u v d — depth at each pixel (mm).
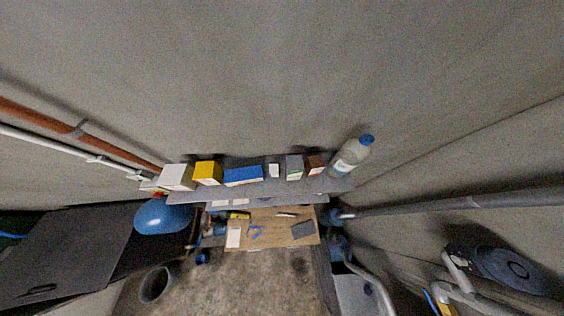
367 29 242
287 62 279
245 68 284
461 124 526
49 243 1012
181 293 1587
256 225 1141
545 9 253
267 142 541
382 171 990
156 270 1548
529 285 448
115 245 991
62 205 1178
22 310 1257
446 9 232
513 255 481
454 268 594
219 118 406
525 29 273
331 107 398
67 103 336
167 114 380
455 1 225
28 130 408
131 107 353
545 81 385
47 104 337
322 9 215
